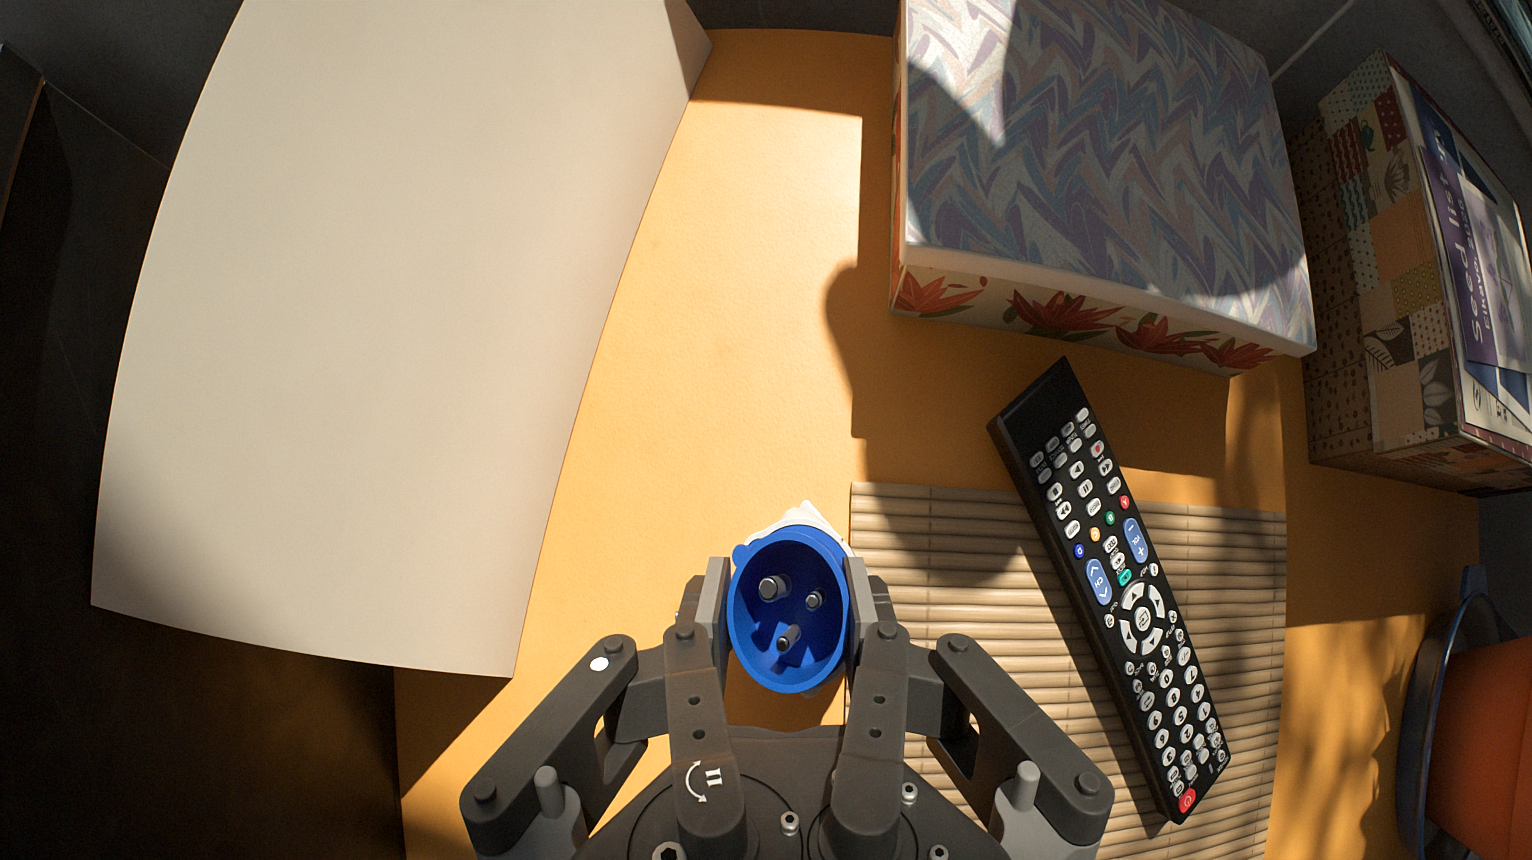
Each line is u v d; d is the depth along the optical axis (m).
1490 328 0.160
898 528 0.261
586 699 0.115
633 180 0.254
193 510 0.099
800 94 0.275
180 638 0.103
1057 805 0.099
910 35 0.204
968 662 0.134
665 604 0.257
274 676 0.155
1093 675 0.262
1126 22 0.212
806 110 0.275
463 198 0.177
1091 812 0.093
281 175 0.107
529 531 0.246
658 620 0.257
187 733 0.101
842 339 0.269
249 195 0.098
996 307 0.249
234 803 0.121
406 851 0.240
